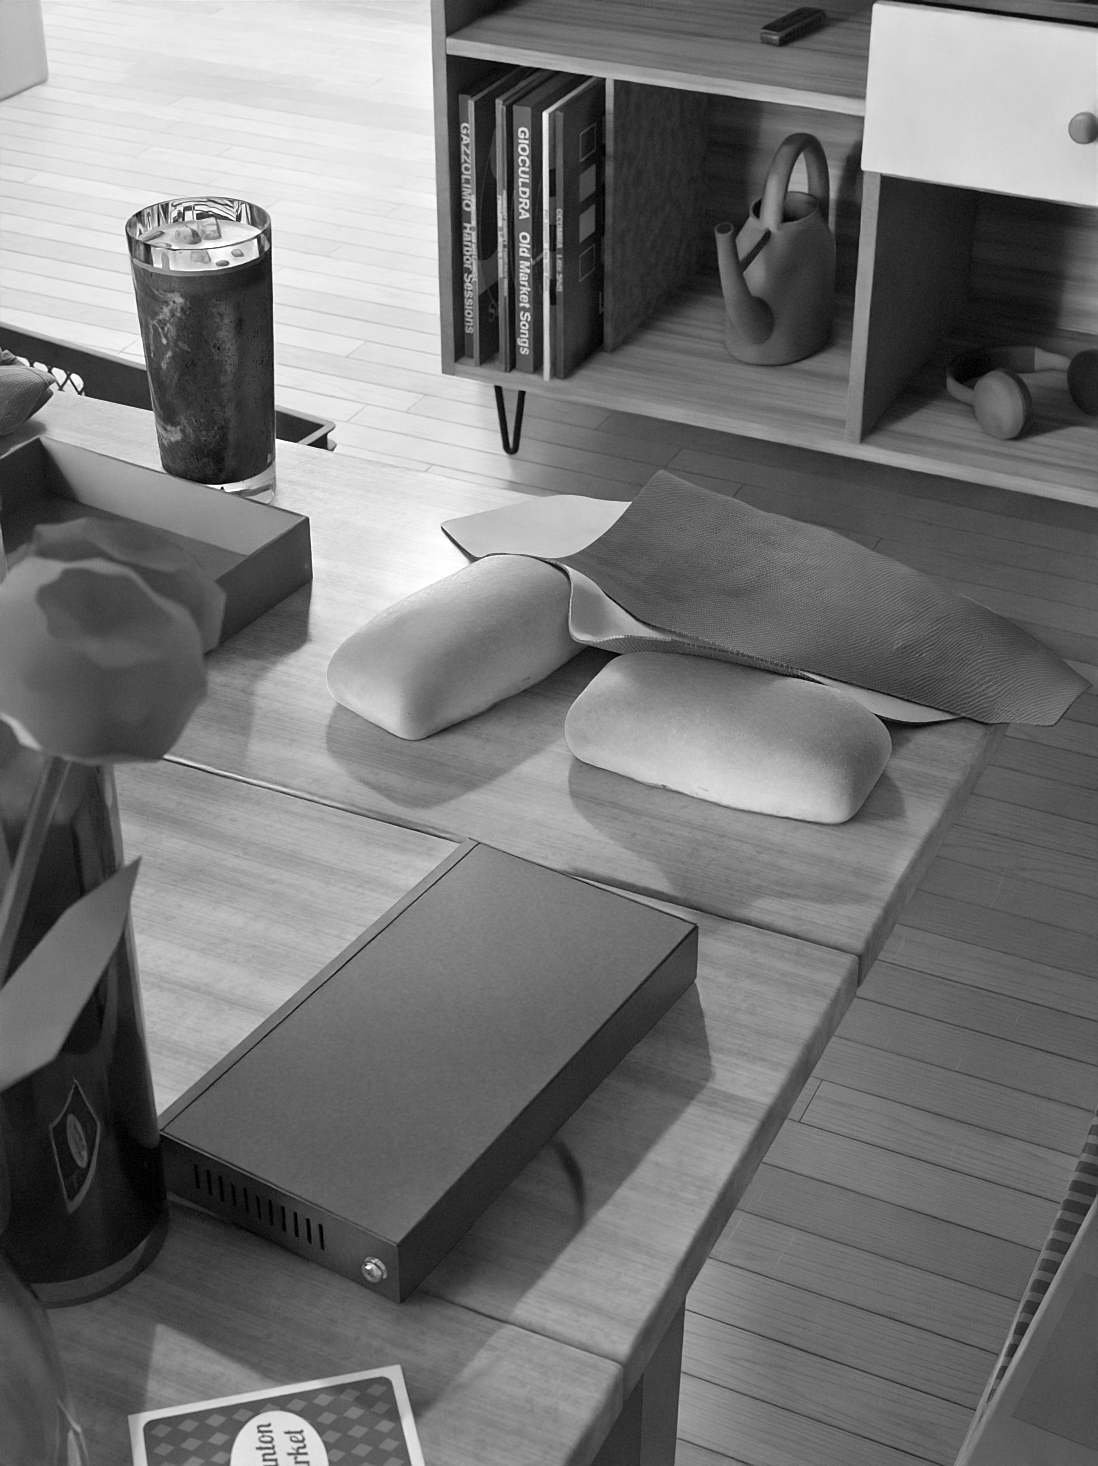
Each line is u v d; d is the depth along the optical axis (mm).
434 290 3383
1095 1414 1073
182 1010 925
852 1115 1964
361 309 3328
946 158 2355
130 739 444
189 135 3916
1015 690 1089
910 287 2621
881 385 2608
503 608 1103
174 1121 832
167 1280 808
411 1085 847
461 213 2687
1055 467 2540
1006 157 2328
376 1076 851
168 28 4393
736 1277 1815
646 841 1017
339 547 1233
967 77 2304
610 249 2711
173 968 947
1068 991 2095
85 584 452
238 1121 832
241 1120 832
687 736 1029
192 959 951
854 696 1108
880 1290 1803
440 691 1072
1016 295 2843
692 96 2826
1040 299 2833
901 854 1009
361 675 1080
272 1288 805
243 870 1000
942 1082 1997
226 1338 787
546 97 2591
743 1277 1815
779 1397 1718
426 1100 840
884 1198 1884
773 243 2688
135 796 1045
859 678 1120
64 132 3930
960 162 2351
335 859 1006
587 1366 776
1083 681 1096
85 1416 760
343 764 1066
